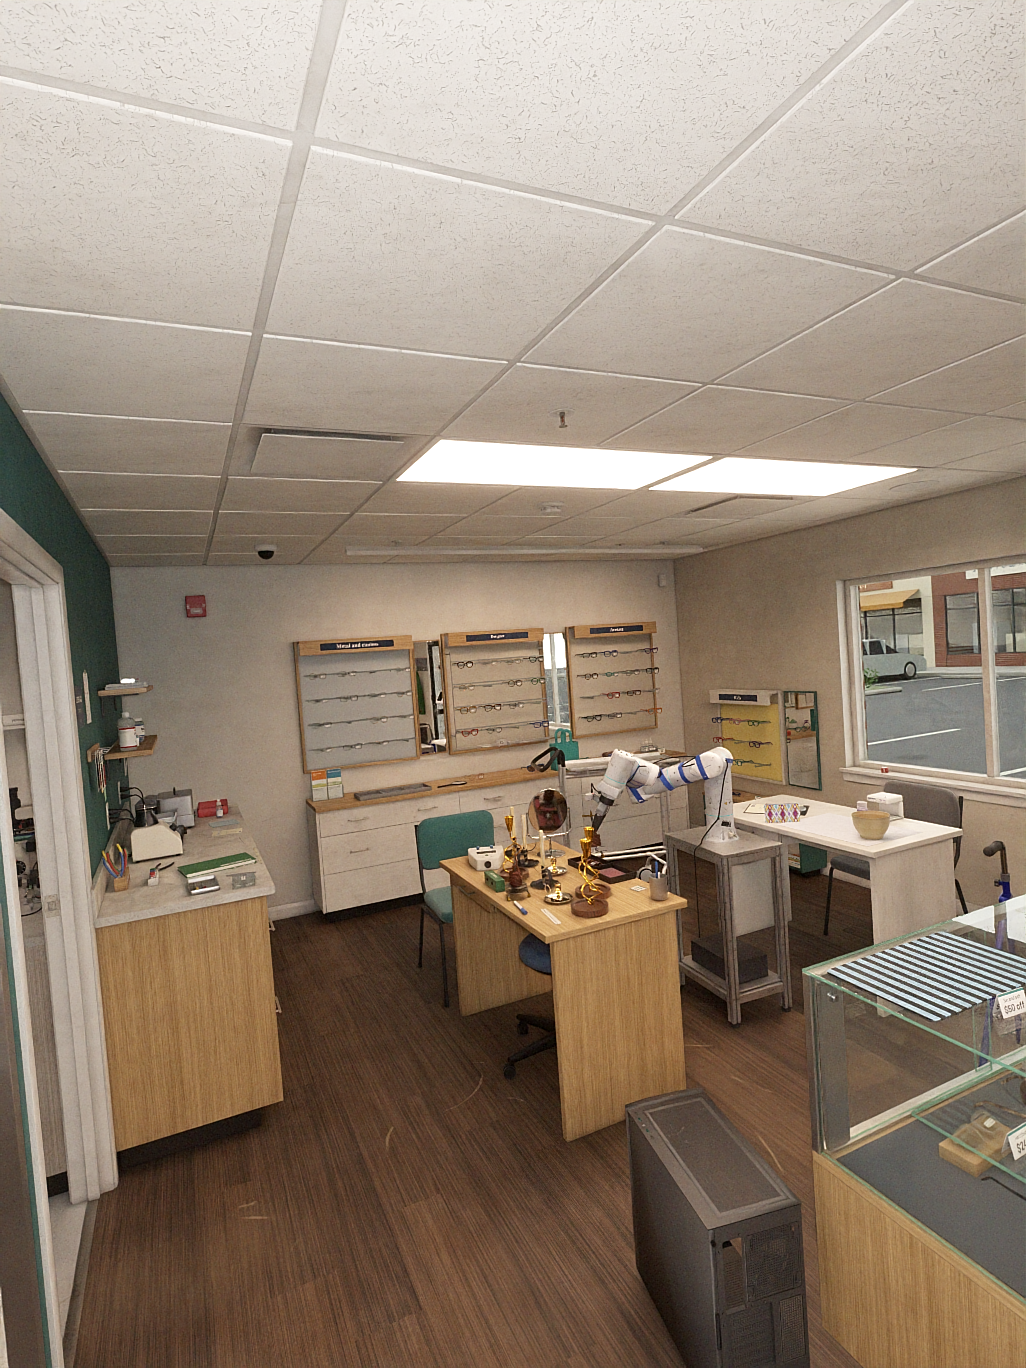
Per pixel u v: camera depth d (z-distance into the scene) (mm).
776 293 1531
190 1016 2577
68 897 2364
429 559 5254
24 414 1906
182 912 2565
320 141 1001
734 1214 1561
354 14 803
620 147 1048
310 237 1215
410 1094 2858
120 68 852
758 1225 1555
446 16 813
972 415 2556
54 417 1947
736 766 5795
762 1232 1558
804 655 5109
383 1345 1817
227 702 4830
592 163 1078
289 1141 2626
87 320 1439
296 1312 1927
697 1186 1648
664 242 1305
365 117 955
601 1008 2570
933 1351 1418
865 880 4779
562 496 3413
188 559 4484
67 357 1596
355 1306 1932
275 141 989
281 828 4977
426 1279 2001
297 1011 3616
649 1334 1796
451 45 852
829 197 1205
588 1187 2299
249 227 1175
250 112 933
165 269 1279
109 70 854
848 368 2004
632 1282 1946
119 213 1116
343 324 1534
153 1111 2529
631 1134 1922
